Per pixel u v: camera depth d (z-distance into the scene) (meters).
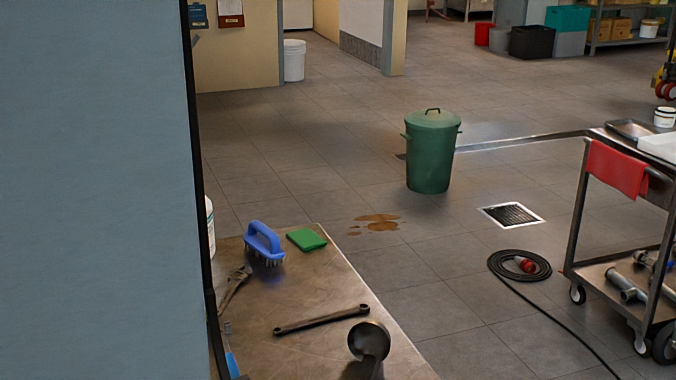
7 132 0.233
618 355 2.791
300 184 4.353
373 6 6.982
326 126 5.425
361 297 1.546
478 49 8.165
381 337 1.356
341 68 7.190
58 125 0.238
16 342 0.265
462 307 3.095
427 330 2.929
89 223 0.257
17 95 0.229
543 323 2.990
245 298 1.534
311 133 5.264
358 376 1.295
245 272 1.612
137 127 0.249
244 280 1.595
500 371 2.686
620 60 7.746
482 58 7.727
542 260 3.480
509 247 3.625
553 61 7.646
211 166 4.609
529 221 3.946
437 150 4.096
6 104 0.229
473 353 2.788
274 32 6.286
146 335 0.285
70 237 0.256
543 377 2.657
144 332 0.284
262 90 6.360
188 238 0.275
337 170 4.580
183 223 0.271
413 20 9.917
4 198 0.241
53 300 0.264
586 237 3.745
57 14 0.224
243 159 4.737
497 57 7.786
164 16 0.237
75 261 0.260
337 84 6.598
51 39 0.226
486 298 3.167
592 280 3.026
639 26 8.631
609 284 2.997
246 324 1.443
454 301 3.140
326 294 1.555
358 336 1.363
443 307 3.093
